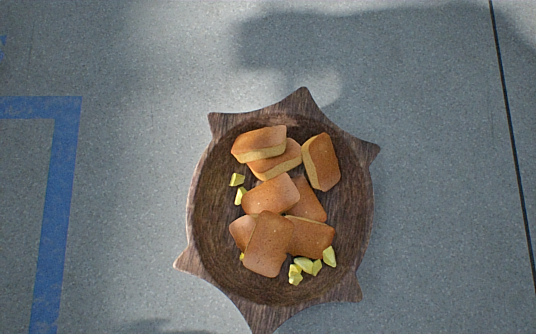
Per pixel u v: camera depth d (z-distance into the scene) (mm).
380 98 1061
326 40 1098
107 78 1054
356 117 1046
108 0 1109
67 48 1071
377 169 1014
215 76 1063
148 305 922
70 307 917
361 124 1042
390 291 944
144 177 993
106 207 973
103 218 967
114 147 1009
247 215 876
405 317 931
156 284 934
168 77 1059
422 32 1112
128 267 941
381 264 958
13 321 906
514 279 958
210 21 1102
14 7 1096
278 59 1080
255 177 985
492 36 1115
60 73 1053
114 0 1110
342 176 976
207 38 1089
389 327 925
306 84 1065
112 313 916
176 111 1037
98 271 937
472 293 948
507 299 947
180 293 930
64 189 980
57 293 923
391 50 1096
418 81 1076
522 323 935
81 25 1089
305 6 1121
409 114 1052
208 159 935
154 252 951
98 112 1030
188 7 1111
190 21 1100
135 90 1048
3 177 984
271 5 1119
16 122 1018
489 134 1045
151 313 918
